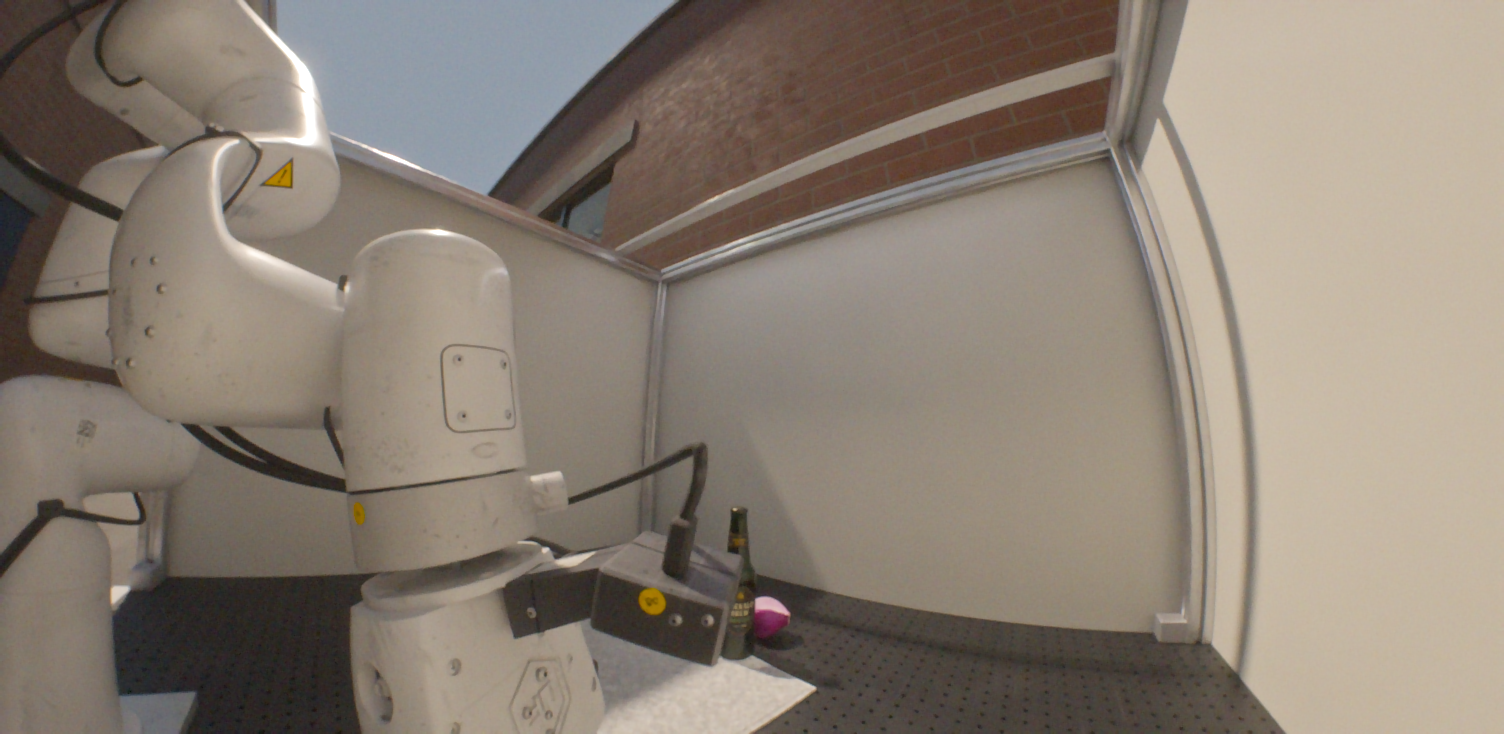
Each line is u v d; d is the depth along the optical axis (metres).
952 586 0.618
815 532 0.815
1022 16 0.751
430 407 0.114
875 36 1.037
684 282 1.269
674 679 0.429
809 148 1.110
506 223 0.904
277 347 0.097
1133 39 0.340
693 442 0.123
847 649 0.518
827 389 0.872
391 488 0.107
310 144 0.154
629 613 0.101
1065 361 0.582
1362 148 0.107
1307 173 0.165
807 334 0.935
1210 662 0.286
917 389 0.745
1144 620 0.410
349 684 0.277
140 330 0.058
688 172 1.467
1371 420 0.128
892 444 0.754
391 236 0.121
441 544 0.104
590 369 1.081
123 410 0.135
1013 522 0.582
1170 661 0.320
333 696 0.250
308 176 0.159
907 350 0.774
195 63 0.103
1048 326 0.610
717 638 0.098
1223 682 0.245
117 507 1.240
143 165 0.134
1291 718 0.144
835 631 0.581
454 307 0.128
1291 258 0.206
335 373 0.125
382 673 0.078
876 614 0.638
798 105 1.177
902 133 0.650
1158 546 0.428
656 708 0.365
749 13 1.497
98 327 0.114
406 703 0.076
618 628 0.101
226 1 0.103
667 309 1.296
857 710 0.369
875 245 0.865
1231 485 0.330
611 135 2.045
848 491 0.790
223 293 0.077
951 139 0.838
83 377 1.271
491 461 0.127
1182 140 0.351
